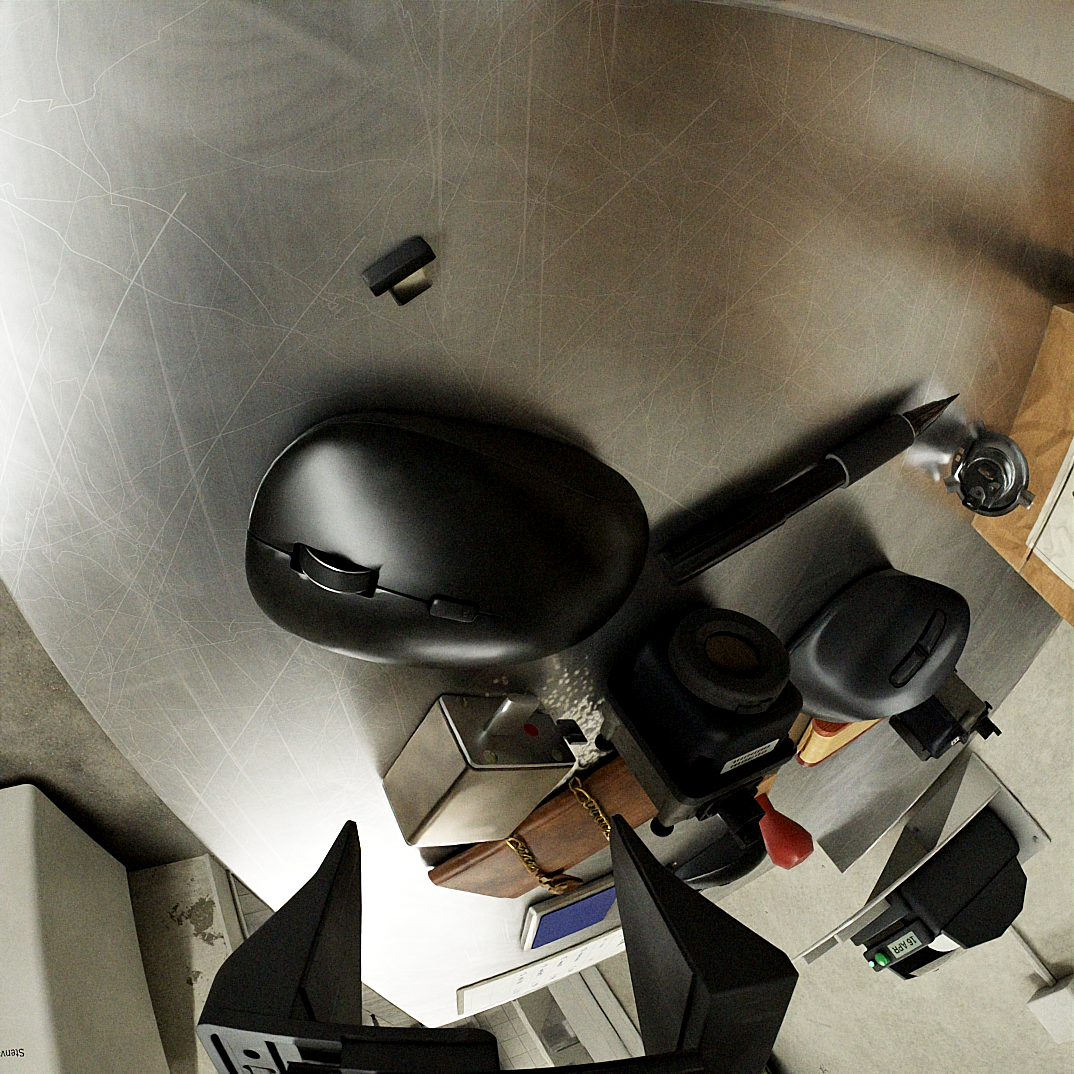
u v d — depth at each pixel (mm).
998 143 174
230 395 119
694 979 113
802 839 375
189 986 1301
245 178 95
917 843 642
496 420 154
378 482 123
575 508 141
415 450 125
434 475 126
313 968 108
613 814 306
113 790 1323
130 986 1093
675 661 218
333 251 112
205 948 1412
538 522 135
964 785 530
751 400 192
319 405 130
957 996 592
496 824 216
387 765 216
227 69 81
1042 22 127
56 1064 639
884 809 682
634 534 157
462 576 132
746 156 139
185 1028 1192
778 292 171
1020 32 126
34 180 73
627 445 179
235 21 76
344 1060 84
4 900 865
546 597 141
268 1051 86
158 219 91
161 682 149
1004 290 229
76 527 114
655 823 231
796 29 121
